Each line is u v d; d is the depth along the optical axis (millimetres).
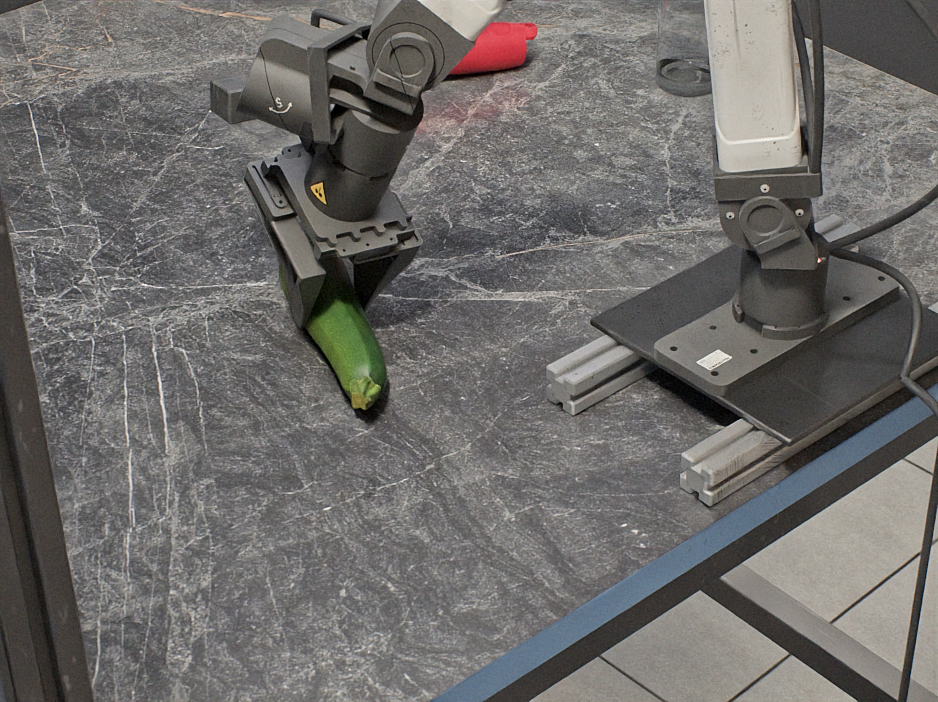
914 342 1350
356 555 1278
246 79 1412
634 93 1795
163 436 1385
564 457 1359
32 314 1514
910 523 2665
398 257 1433
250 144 1728
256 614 1234
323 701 1171
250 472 1351
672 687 2419
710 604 2540
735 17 1260
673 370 1377
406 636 1215
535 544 1284
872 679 2120
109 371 1451
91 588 1256
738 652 2467
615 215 1620
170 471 1353
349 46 1328
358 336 1417
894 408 1399
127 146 1729
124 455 1368
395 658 1200
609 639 1295
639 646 2478
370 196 1380
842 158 1692
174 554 1282
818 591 2557
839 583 2569
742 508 1316
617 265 1558
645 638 2490
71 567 1273
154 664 1199
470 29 1269
